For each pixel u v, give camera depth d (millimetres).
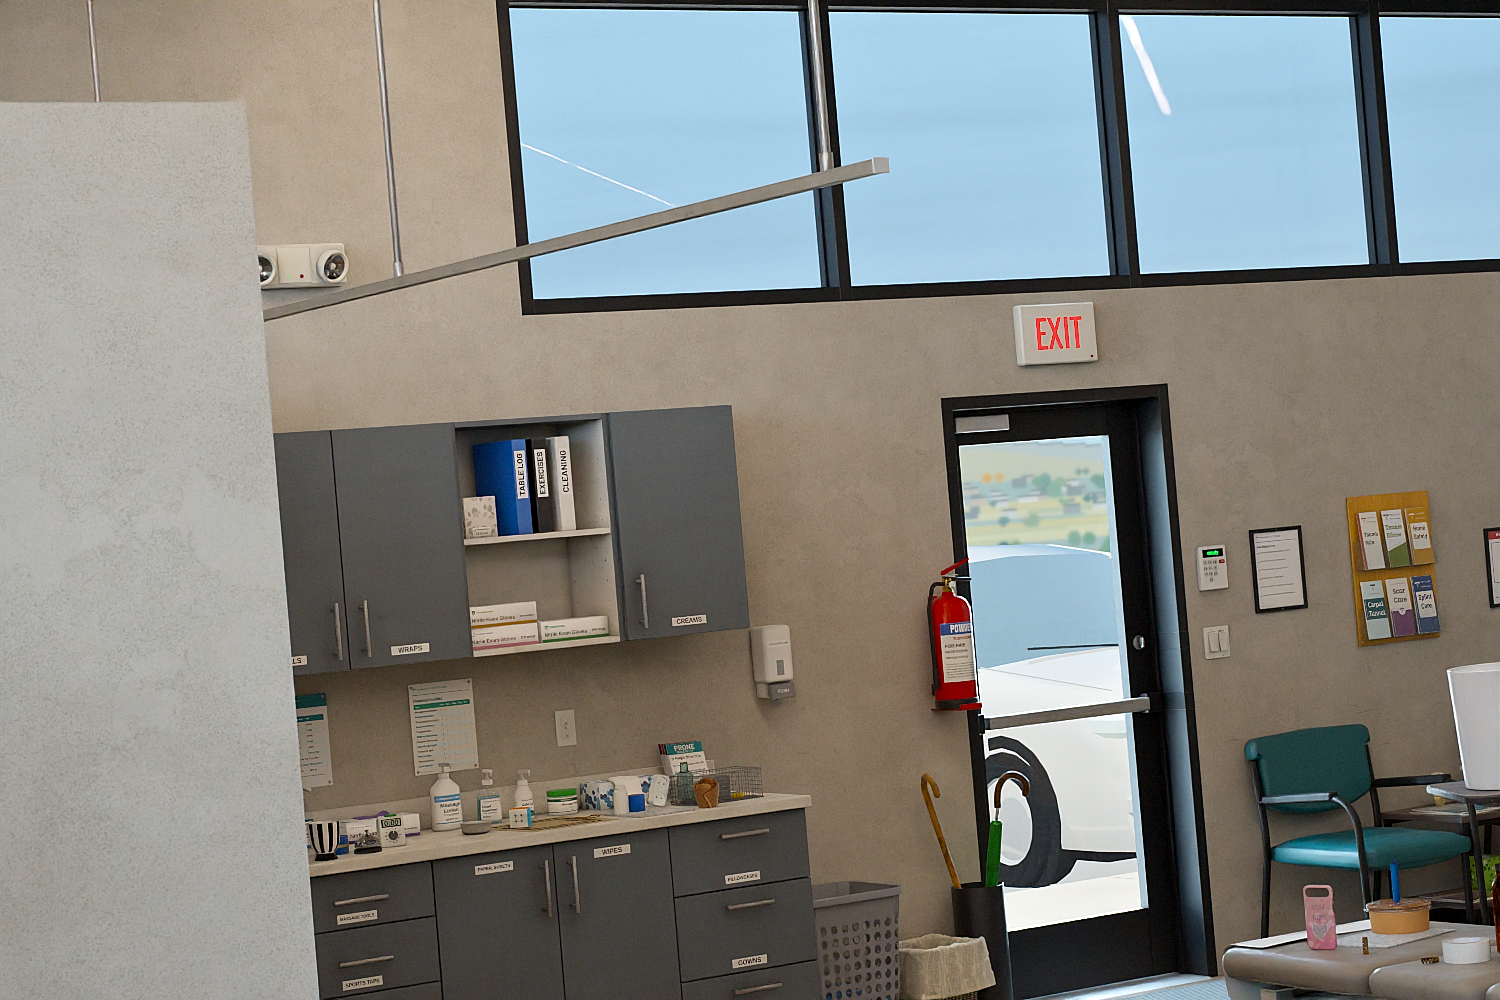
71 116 3854
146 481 3881
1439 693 12349
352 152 10103
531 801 10155
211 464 3924
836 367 10999
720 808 9982
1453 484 12437
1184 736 11720
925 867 11090
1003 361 11363
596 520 10224
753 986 10036
